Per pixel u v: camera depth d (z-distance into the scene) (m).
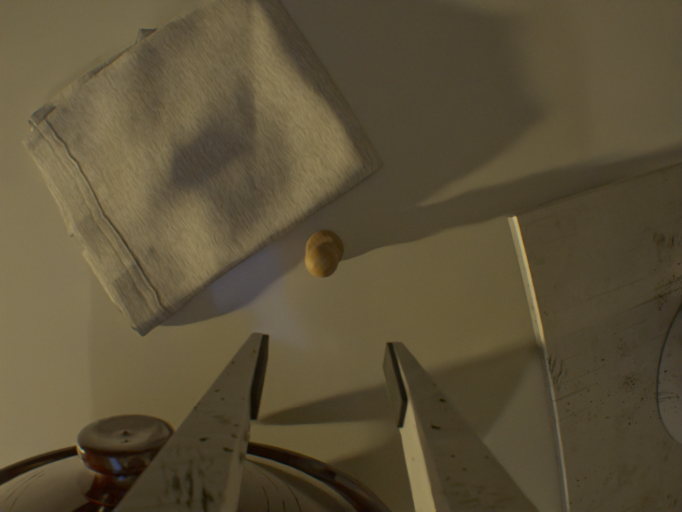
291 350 0.284
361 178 0.266
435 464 0.093
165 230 0.268
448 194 0.280
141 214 0.264
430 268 0.283
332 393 0.287
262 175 0.267
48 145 0.264
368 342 0.285
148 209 0.263
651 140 0.281
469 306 0.285
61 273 0.278
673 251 0.274
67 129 0.263
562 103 0.278
